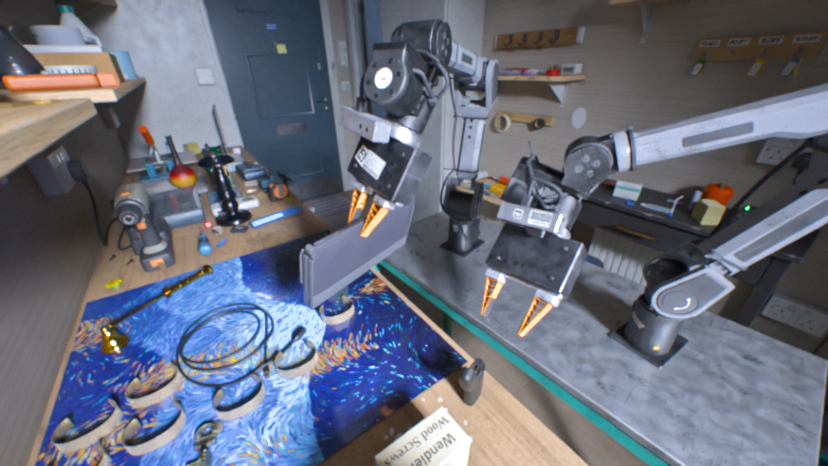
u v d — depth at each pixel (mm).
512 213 454
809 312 1064
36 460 419
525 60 1672
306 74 3014
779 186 1066
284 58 2860
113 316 663
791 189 386
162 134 1895
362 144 490
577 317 597
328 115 3279
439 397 485
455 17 1691
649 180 1369
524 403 1356
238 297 707
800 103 331
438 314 1850
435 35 404
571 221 473
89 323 646
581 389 467
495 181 2062
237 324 632
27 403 456
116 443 436
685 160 1250
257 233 984
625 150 409
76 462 416
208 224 1027
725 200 1111
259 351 571
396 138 435
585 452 1181
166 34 1744
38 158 689
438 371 524
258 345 583
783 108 337
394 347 571
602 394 459
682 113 1216
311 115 3182
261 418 461
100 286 761
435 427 377
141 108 1799
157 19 1702
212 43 1870
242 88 2763
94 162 1161
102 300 711
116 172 1430
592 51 1404
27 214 622
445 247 827
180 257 869
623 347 533
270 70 2833
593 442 1211
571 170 438
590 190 475
